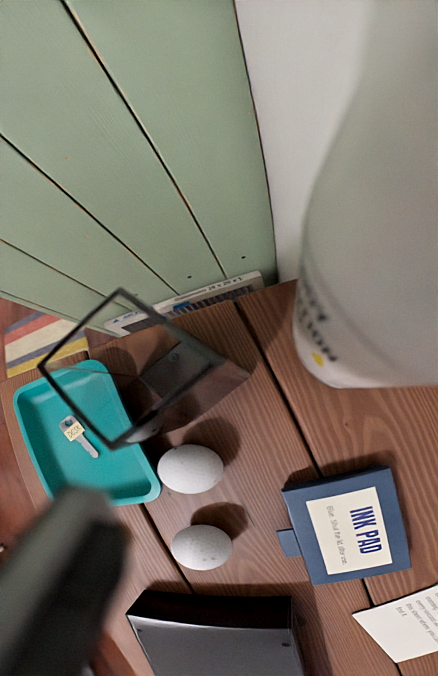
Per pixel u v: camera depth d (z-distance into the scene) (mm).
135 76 120
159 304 603
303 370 178
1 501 1121
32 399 220
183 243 406
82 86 118
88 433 201
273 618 100
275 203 335
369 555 111
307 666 85
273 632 89
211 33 92
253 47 100
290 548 127
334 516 128
